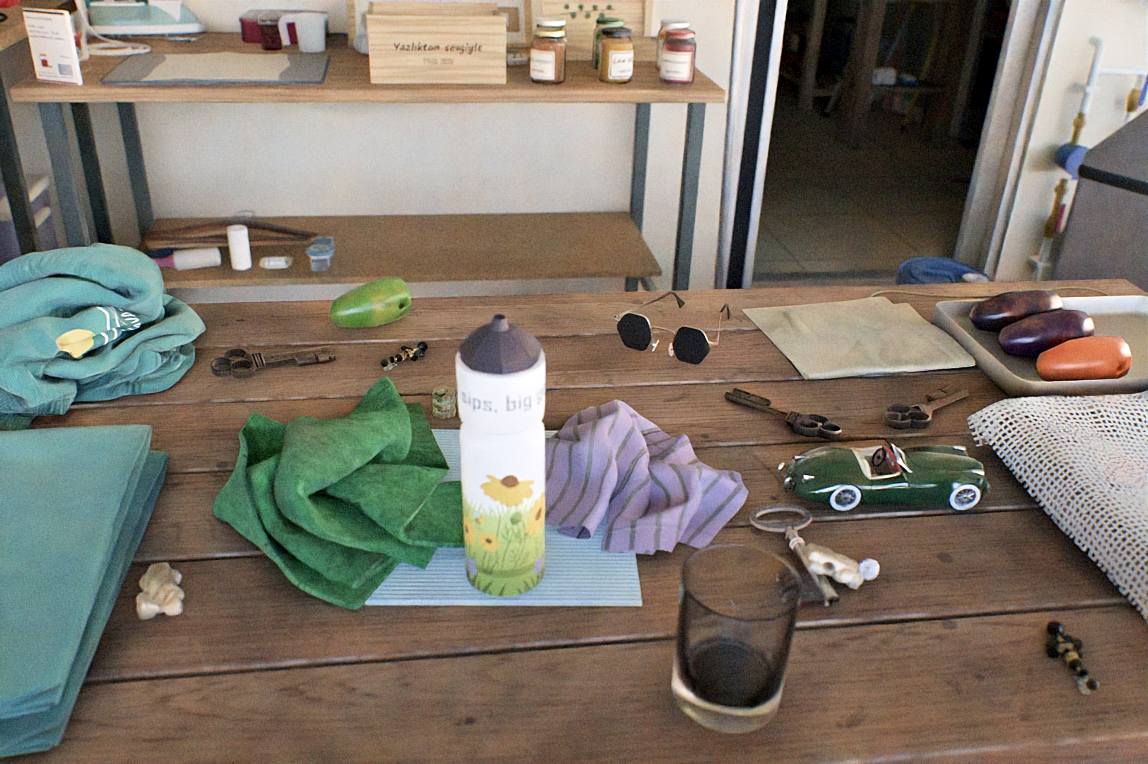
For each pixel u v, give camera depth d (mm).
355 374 1078
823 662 718
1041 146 3111
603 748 643
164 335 1049
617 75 2183
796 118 5389
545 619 748
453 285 3052
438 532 815
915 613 768
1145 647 743
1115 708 688
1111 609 779
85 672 681
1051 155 3131
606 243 2742
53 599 694
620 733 654
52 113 2075
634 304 1268
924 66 4980
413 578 779
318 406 1015
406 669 698
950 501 884
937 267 2569
